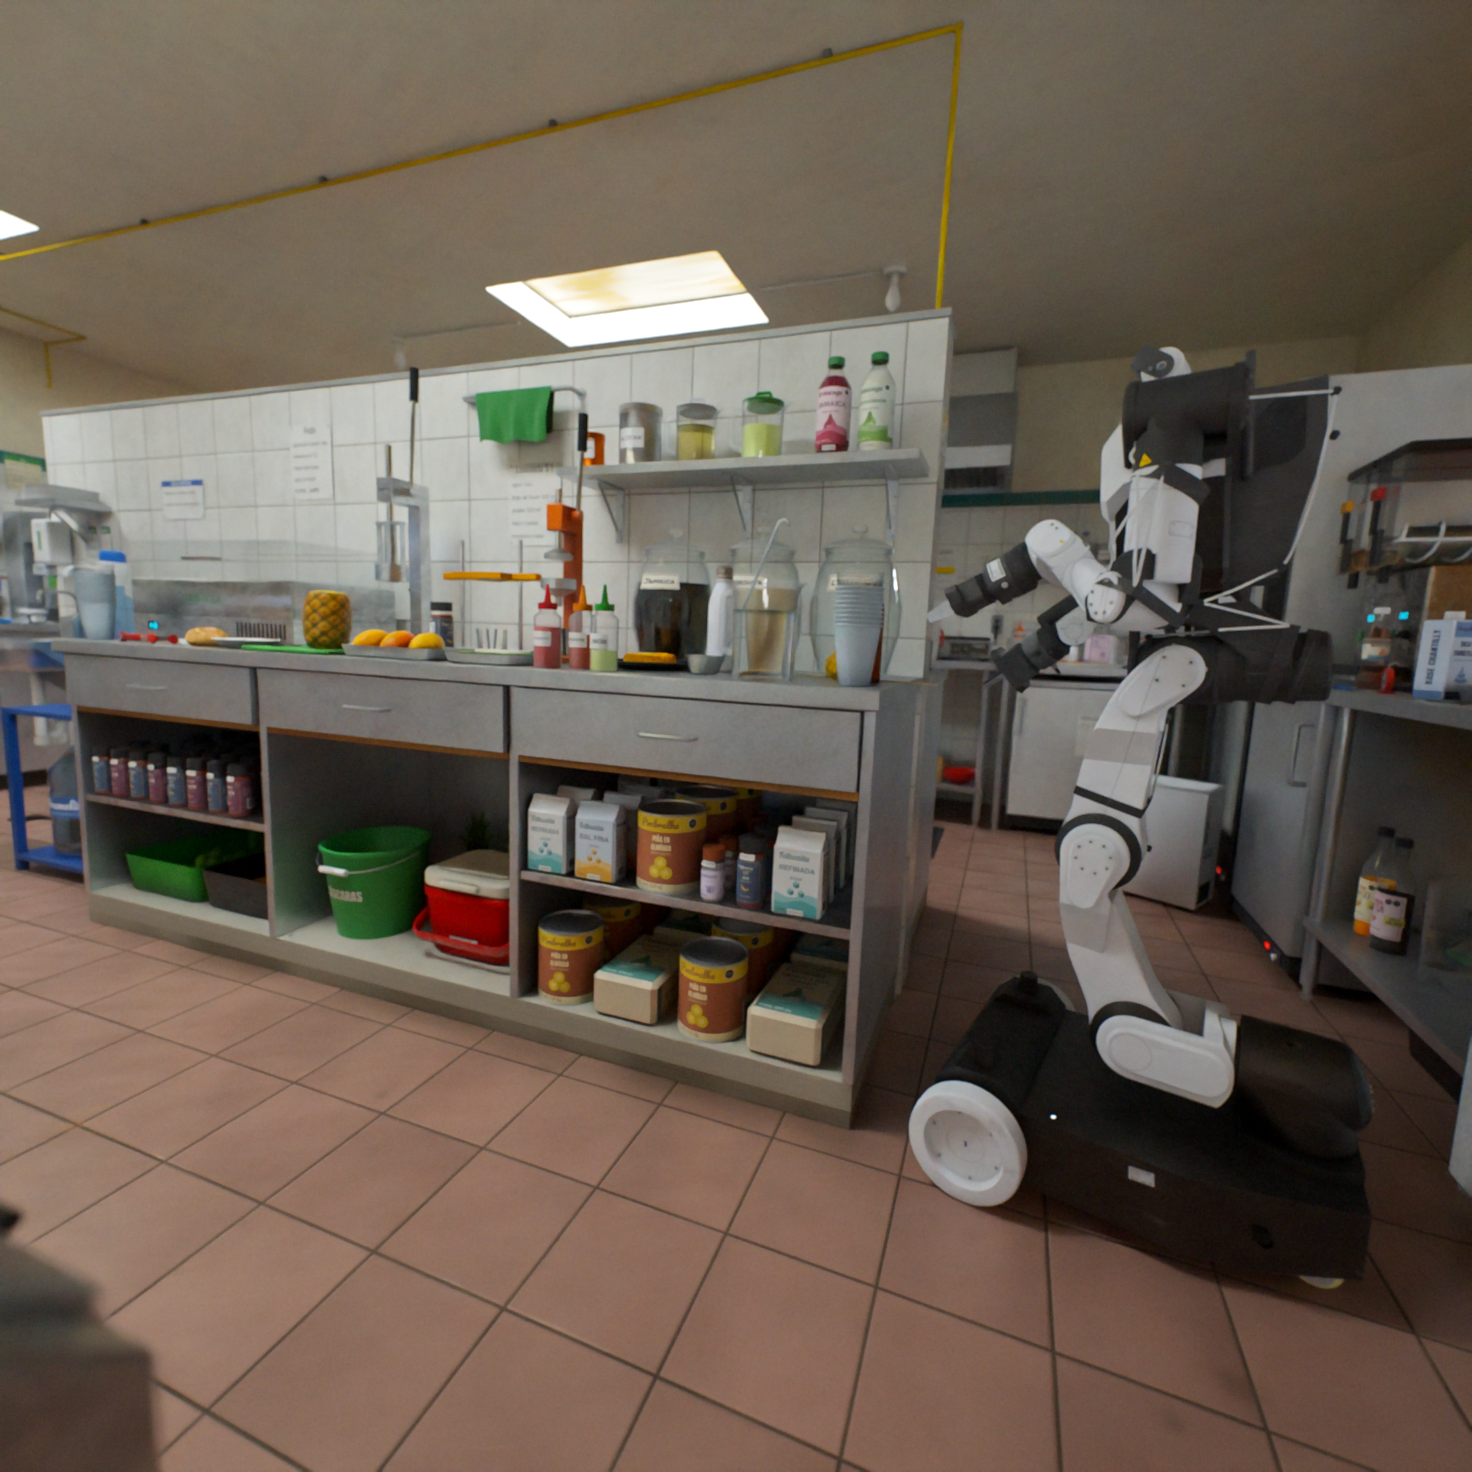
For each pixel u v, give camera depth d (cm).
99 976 198.5
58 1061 160.9
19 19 204.9
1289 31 191.4
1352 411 248.8
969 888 294.9
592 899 192.9
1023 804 383.8
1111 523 126.5
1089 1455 90.4
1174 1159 118.3
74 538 313.4
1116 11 186.6
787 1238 120.1
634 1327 104.0
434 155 249.1
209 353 452.0
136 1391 25.2
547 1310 106.1
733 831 179.4
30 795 387.4
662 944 183.0
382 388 246.1
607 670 158.0
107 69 221.2
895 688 148.7
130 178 275.1
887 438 176.9
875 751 138.0
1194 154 238.2
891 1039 180.8
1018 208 269.5
